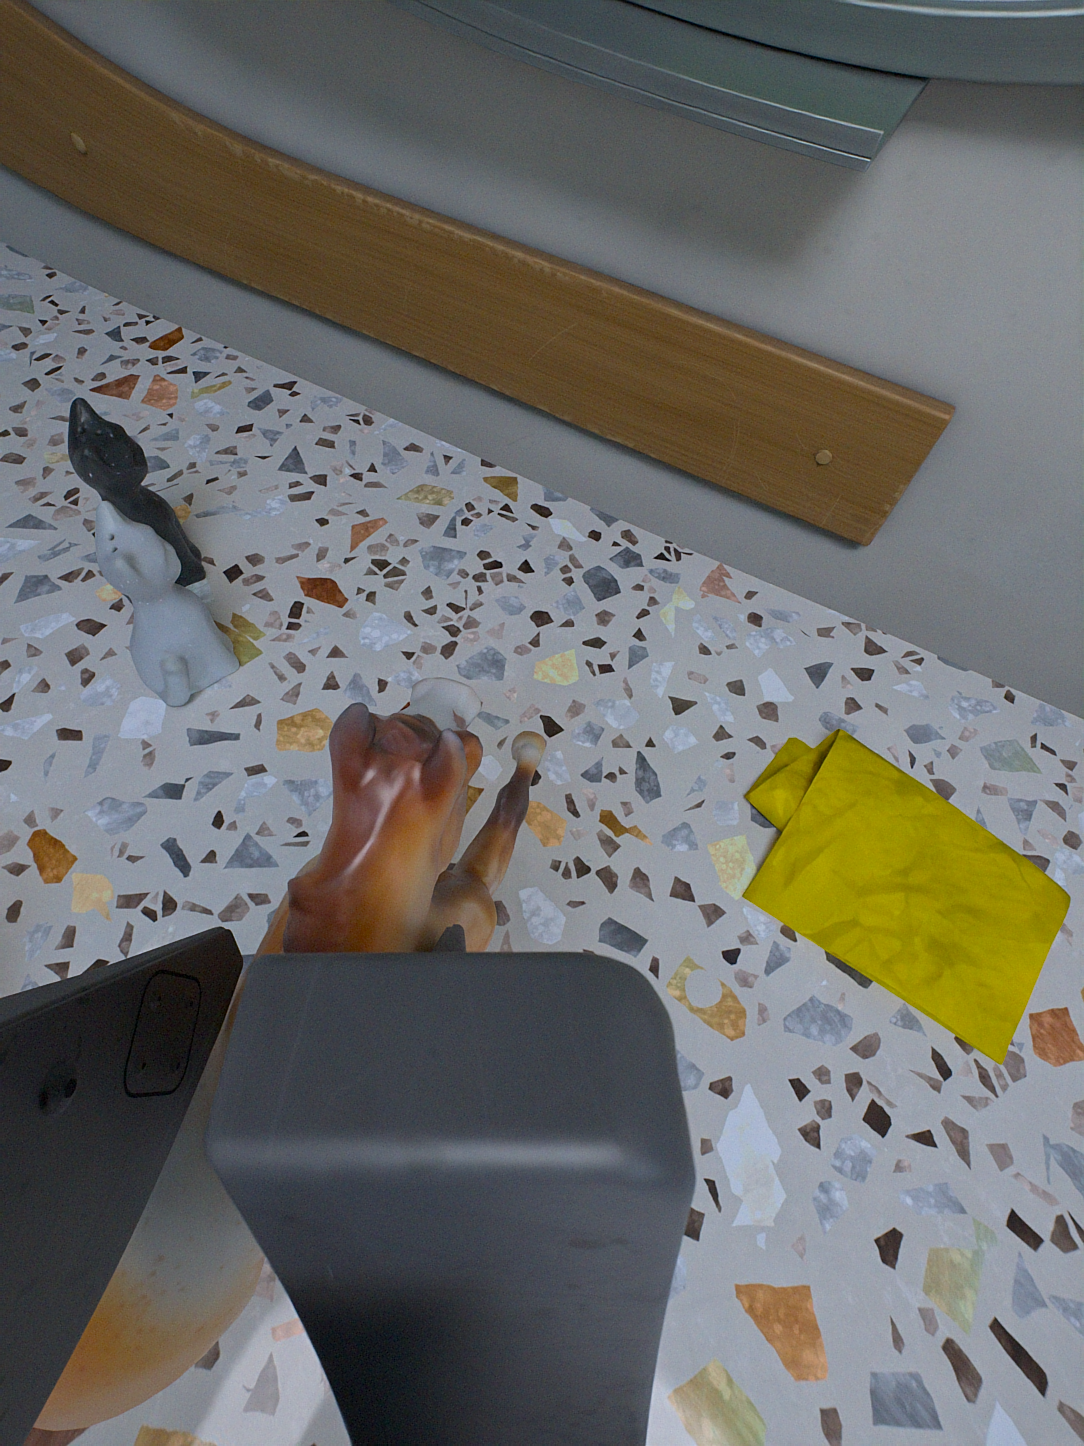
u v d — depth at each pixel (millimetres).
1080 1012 353
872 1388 284
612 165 482
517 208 535
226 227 664
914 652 455
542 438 682
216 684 414
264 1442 267
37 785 377
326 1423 269
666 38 396
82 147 685
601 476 679
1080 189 395
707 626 456
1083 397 450
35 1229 97
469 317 605
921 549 575
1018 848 393
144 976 117
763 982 350
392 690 419
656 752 409
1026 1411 288
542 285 552
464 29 391
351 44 515
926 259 436
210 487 489
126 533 329
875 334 478
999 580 561
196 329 815
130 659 419
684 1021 339
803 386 511
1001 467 500
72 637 424
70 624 428
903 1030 343
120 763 386
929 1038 342
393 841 100
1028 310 432
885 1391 284
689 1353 281
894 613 631
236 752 394
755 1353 283
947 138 400
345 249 617
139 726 398
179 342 563
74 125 675
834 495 560
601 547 484
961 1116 327
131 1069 113
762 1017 342
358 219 589
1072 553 519
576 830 383
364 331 673
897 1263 300
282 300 718
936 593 597
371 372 730
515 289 566
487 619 449
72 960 336
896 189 421
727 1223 301
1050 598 551
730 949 357
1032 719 436
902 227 431
